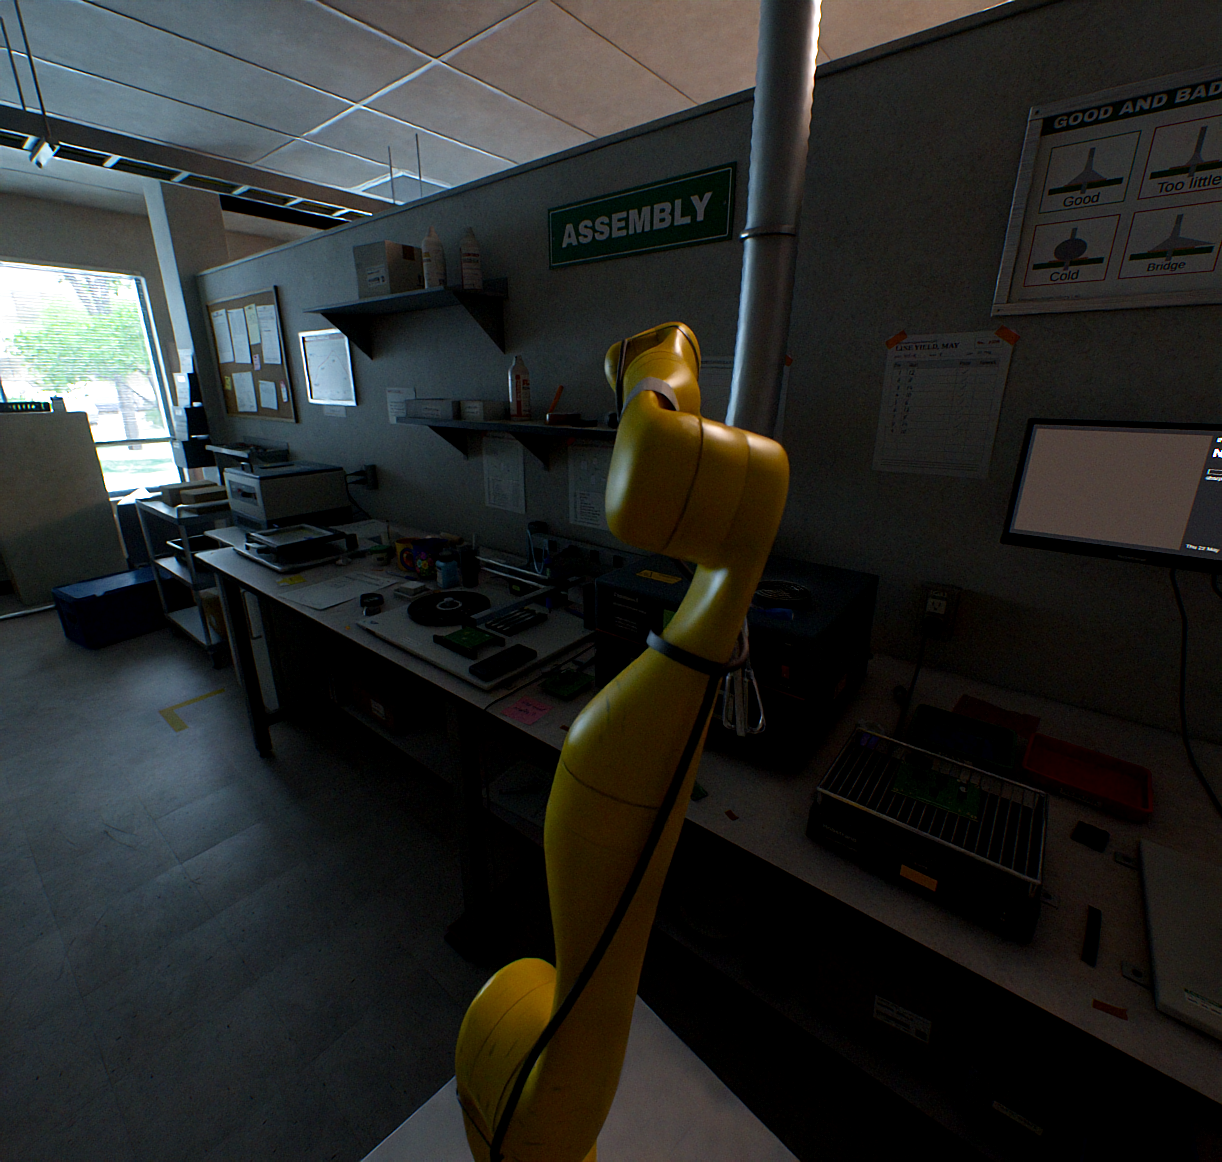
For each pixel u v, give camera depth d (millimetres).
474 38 2142
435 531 2431
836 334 1258
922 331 1155
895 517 1270
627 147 1465
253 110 2716
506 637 1403
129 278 4544
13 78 2423
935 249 1110
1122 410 996
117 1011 1442
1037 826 756
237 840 1977
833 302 1246
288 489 2463
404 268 1930
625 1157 576
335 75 2407
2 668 3167
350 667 2466
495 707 1136
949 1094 1103
